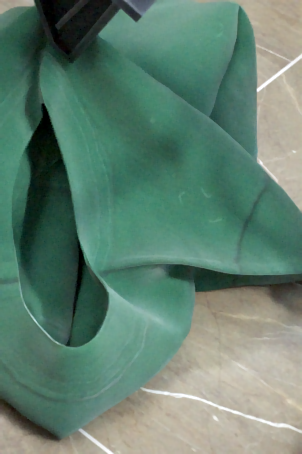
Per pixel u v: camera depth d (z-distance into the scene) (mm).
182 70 531
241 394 495
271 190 522
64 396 458
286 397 497
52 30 492
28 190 518
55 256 512
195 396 493
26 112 502
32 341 465
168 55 533
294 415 492
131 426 481
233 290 529
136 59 532
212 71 534
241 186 516
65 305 506
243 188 516
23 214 518
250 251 510
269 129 593
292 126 596
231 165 515
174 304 504
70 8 484
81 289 519
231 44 545
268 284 533
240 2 652
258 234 515
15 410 481
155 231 507
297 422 490
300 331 518
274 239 516
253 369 504
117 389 468
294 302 528
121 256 497
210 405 491
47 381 459
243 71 554
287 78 618
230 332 514
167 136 506
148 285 501
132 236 504
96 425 480
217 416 488
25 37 492
